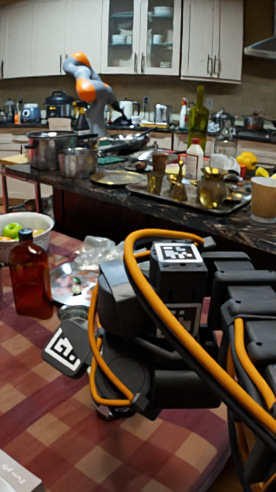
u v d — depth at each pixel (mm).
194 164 1285
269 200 928
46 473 464
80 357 358
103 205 1572
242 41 2805
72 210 1724
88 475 466
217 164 1379
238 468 196
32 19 3122
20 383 631
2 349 713
